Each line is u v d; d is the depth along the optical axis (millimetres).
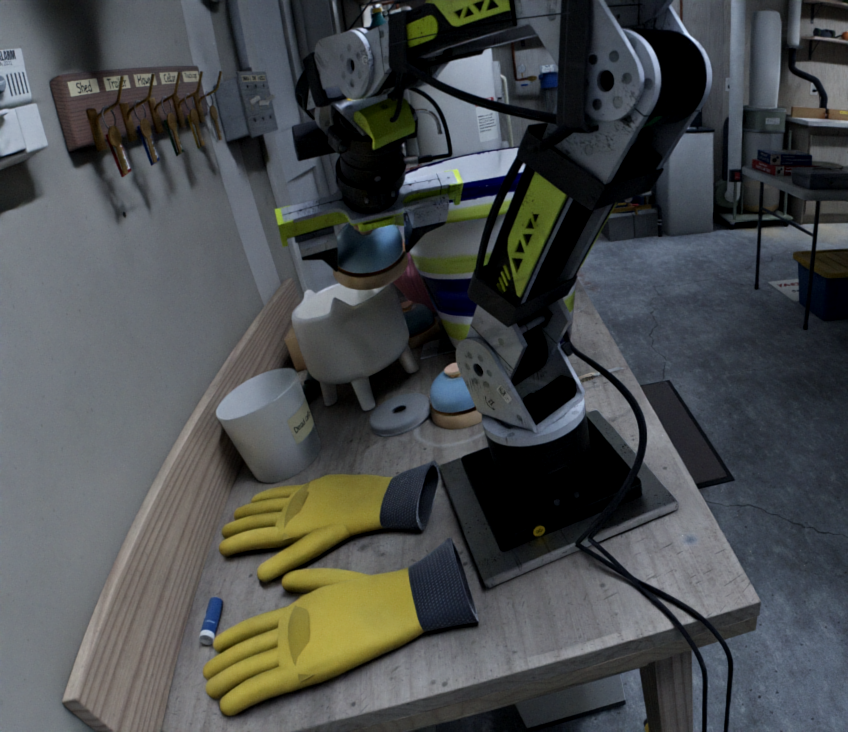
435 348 795
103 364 356
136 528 383
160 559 407
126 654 333
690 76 248
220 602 442
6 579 225
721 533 520
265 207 765
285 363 795
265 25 894
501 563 477
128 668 331
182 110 436
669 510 532
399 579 447
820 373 2563
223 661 382
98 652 298
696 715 1393
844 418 2302
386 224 449
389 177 402
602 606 462
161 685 371
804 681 1460
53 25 182
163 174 436
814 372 2568
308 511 496
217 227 590
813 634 1562
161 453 453
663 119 265
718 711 1401
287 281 838
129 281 393
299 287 934
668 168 3725
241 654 387
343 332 597
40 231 248
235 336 651
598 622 451
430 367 754
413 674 412
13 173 199
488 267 363
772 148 4321
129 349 399
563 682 446
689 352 2687
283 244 411
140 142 376
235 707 361
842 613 1612
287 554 467
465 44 302
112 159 332
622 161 284
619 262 3667
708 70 259
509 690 429
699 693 1436
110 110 297
